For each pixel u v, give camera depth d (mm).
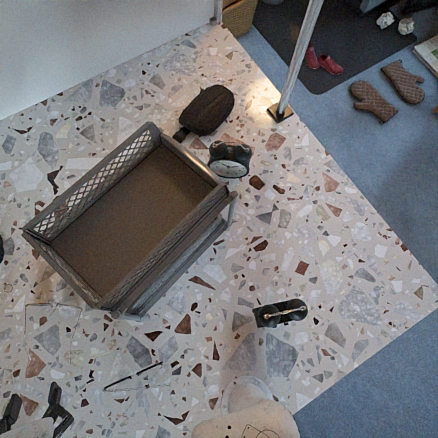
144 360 858
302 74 2073
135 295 664
